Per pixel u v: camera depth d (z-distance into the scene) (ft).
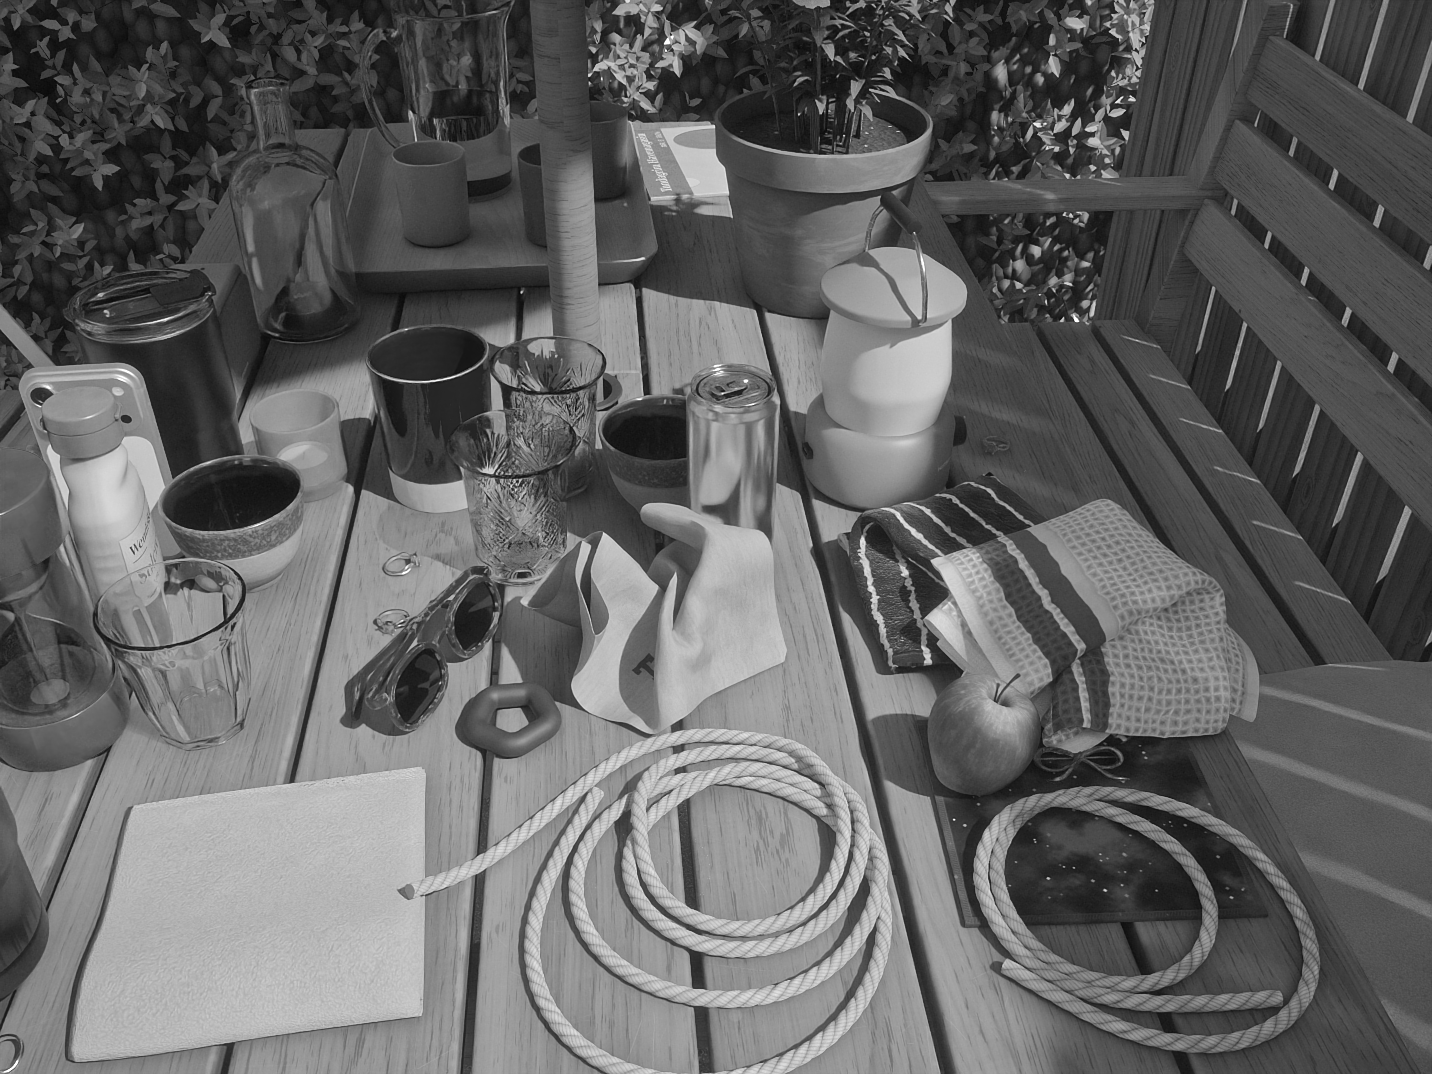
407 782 2.397
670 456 3.188
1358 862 2.959
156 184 7.105
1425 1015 2.701
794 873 2.273
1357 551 5.004
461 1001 2.073
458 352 3.138
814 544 3.172
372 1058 1.985
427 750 2.499
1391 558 4.842
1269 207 5.064
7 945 2.016
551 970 2.114
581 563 2.558
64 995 2.068
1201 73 6.124
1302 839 3.020
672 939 2.150
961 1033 2.030
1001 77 7.329
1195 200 5.543
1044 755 2.493
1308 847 3.000
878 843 2.278
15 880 2.017
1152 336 5.939
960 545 2.859
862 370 2.957
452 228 4.256
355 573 2.933
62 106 6.854
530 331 3.866
